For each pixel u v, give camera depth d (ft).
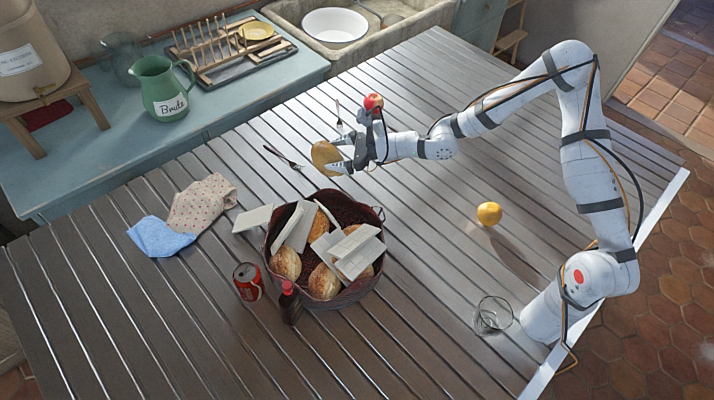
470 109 2.994
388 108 4.829
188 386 2.802
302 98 4.858
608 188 2.412
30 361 2.847
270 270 3.131
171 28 5.389
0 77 3.319
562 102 2.728
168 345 2.968
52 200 3.674
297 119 4.614
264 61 5.189
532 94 2.644
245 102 4.671
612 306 6.400
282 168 4.129
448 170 4.265
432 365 2.983
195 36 5.385
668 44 11.743
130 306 3.135
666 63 11.095
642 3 8.126
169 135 4.263
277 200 3.866
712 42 11.960
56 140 4.127
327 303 3.083
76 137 4.170
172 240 3.473
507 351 3.079
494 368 2.994
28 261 3.325
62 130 4.222
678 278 6.812
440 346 3.074
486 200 4.012
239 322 3.104
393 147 3.263
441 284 3.403
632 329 6.176
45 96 3.457
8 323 4.679
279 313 3.206
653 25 8.183
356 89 5.034
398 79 5.210
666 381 5.717
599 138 2.458
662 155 4.576
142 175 4.345
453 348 3.070
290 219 3.472
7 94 3.452
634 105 9.782
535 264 3.578
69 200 3.910
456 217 3.858
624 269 2.361
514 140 4.595
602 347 5.974
